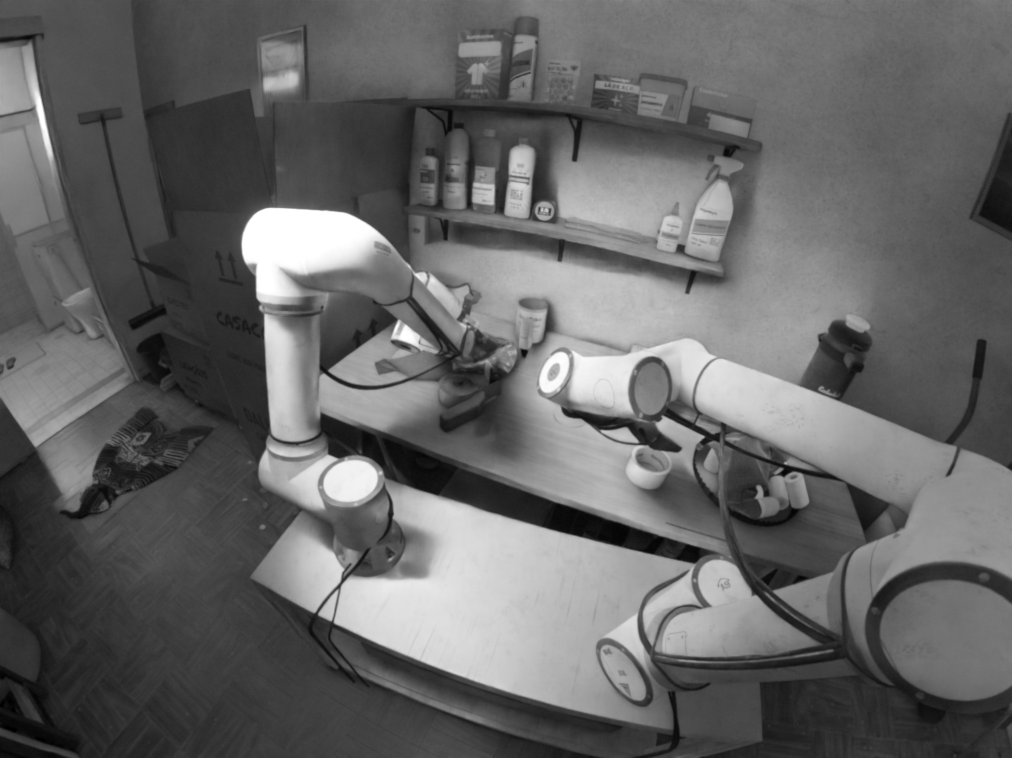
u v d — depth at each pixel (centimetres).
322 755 82.7
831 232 87.4
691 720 51.0
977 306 74.2
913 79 56.2
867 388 103.9
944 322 81.9
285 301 52.4
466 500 123.8
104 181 151.7
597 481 83.8
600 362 49.4
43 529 115.5
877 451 28.2
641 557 78.4
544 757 88.8
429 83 107.4
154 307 205.9
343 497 60.6
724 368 44.1
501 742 92.0
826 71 66.3
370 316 132.9
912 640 15.2
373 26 100.7
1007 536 12.7
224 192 83.1
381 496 63.8
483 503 123.4
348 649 98.3
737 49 73.0
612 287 124.7
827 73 66.4
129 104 145.7
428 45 100.1
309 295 54.2
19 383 191.0
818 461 33.8
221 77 128.6
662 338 127.2
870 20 53.7
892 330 91.6
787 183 86.4
